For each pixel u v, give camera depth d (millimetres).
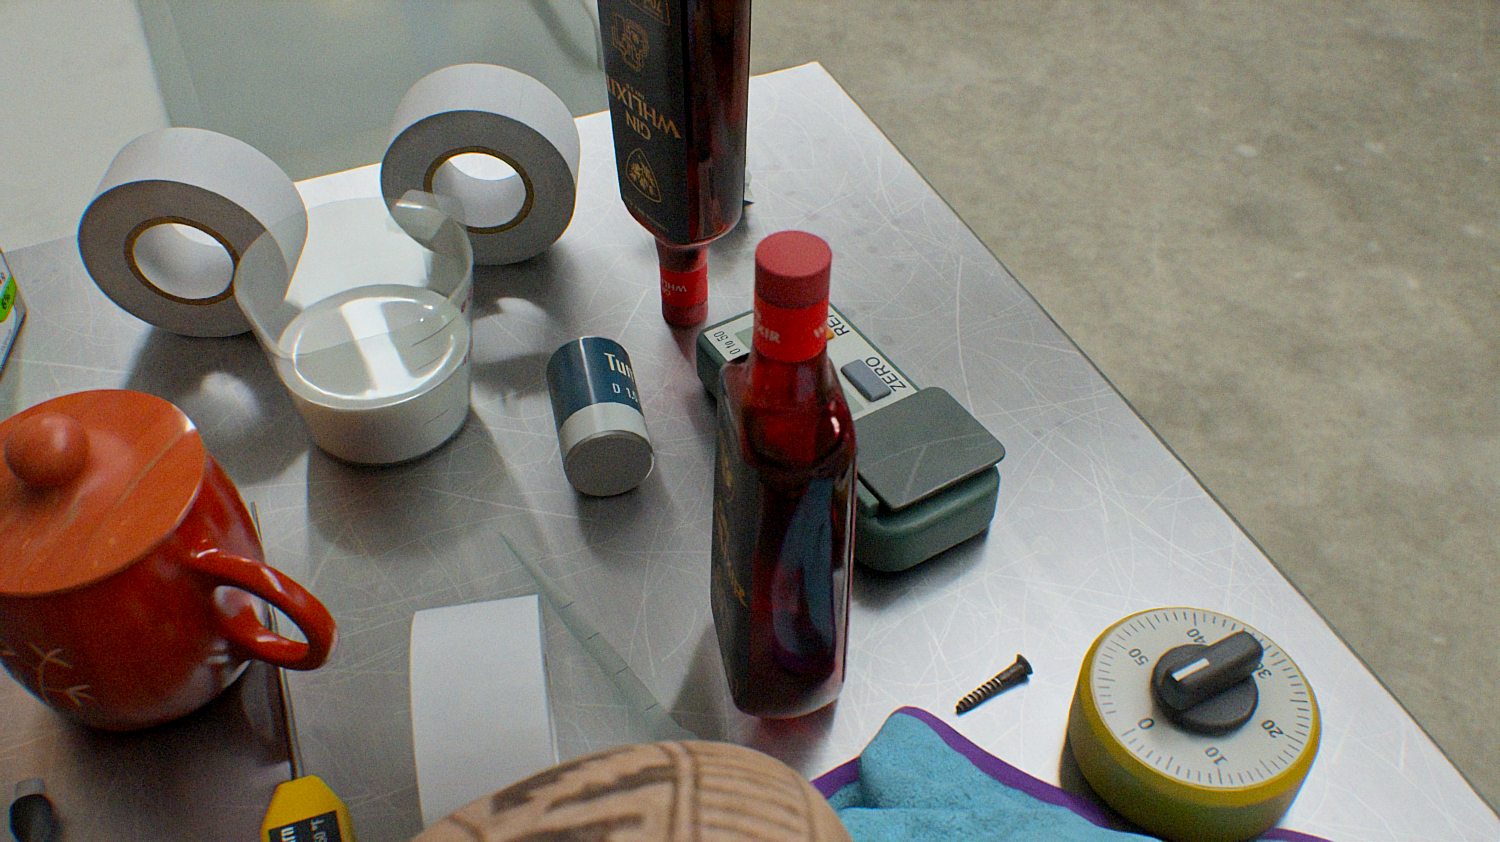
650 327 622
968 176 2232
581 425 535
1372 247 2113
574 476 539
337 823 437
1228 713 443
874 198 689
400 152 608
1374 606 1647
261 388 593
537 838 276
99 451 440
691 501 551
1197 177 2233
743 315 589
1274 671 461
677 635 506
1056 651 503
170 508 429
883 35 2527
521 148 608
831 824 294
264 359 605
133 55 1040
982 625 510
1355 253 2103
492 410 585
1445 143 2305
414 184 619
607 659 489
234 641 460
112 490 431
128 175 563
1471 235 2136
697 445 572
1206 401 1882
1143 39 2522
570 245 662
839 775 464
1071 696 490
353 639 504
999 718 483
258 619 476
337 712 483
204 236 664
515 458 566
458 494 552
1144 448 573
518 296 636
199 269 613
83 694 442
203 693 466
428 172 615
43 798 448
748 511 411
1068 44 2509
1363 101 2388
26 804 445
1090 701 454
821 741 476
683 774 290
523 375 600
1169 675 438
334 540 536
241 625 461
